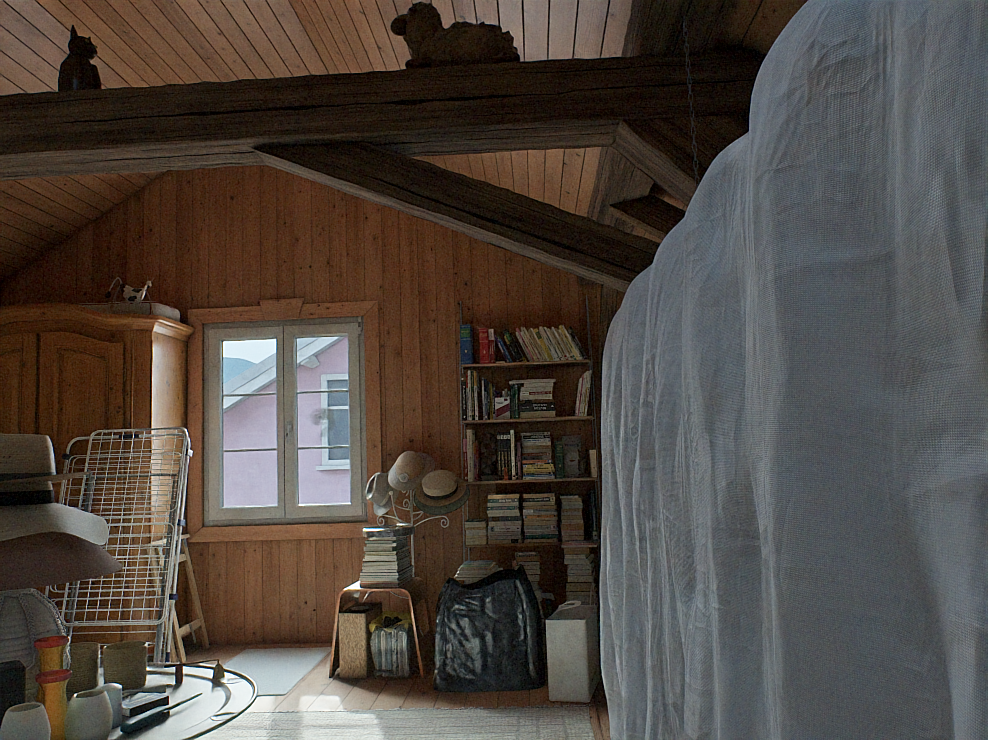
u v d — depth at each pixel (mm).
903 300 379
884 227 396
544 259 2141
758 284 499
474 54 2104
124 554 4354
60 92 2121
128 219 5126
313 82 2087
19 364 4480
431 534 4827
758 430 529
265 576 4851
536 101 2051
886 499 399
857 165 417
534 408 4663
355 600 4332
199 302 5046
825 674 423
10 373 4467
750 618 602
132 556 4139
